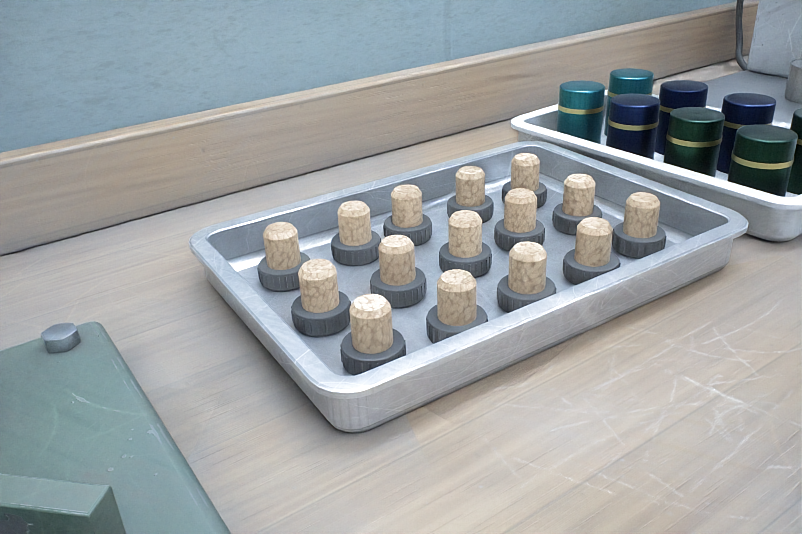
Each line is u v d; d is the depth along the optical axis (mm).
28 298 407
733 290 384
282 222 395
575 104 541
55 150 451
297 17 551
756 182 438
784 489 262
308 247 437
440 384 306
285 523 257
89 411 282
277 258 388
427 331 345
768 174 433
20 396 292
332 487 271
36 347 323
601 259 379
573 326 342
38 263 445
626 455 280
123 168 478
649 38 733
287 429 301
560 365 332
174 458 258
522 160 465
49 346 317
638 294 362
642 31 723
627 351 340
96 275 428
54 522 200
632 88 567
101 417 279
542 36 702
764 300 374
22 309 397
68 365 310
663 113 542
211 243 405
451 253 399
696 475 269
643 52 736
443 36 635
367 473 277
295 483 274
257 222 418
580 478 270
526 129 546
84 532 200
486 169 499
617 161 495
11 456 261
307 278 343
